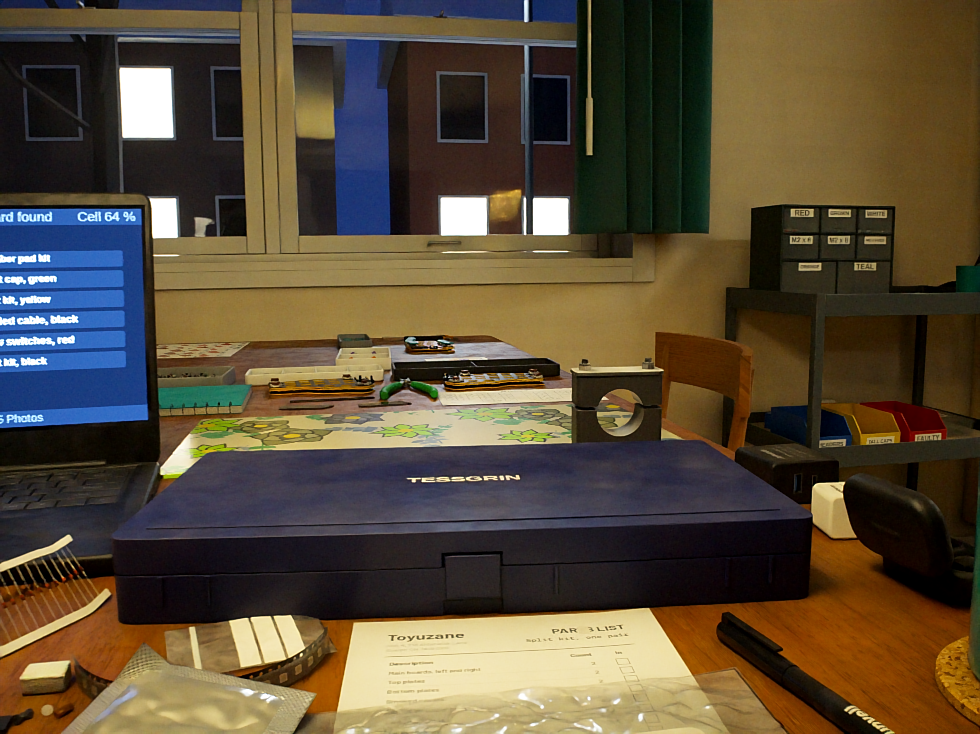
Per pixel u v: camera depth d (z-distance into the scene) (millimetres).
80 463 626
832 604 395
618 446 552
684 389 2164
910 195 2218
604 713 301
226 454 541
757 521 394
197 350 1587
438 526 391
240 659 346
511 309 2051
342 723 296
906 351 2276
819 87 2129
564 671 333
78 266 642
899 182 2207
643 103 1904
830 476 560
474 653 350
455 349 1564
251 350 1582
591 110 1888
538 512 409
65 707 300
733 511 408
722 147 2100
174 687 290
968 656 312
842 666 333
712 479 466
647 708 304
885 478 2315
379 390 1076
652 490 446
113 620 383
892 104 2174
